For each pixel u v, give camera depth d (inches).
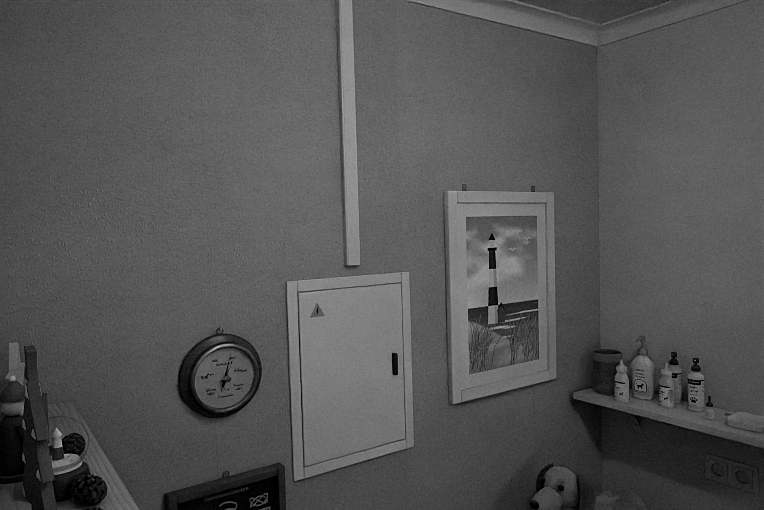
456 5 67.16
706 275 71.87
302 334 57.31
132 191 48.57
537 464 77.57
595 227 83.32
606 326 83.66
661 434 77.70
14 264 44.03
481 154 70.60
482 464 71.90
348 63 59.06
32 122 44.47
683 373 74.84
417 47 64.81
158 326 49.99
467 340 69.38
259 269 55.01
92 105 46.74
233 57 53.12
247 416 54.68
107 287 47.67
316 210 58.24
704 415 68.83
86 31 46.38
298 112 56.88
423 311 66.15
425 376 66.54
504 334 72.83
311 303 57.79
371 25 61.36
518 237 73.83
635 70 78.08
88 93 46.56
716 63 69.66
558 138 78.41
